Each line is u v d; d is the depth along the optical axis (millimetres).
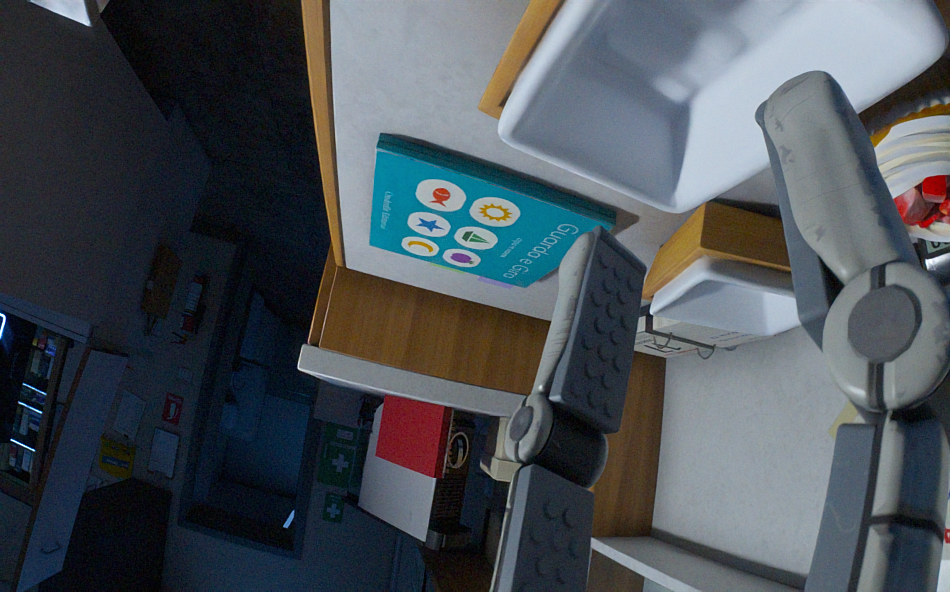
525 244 316
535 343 577
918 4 54
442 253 364
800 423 329
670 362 551
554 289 430
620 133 144
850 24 79
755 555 332
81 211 1041
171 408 2595
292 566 2591
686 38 112
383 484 829
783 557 301
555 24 97
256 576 2492
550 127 138
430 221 308
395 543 2849
